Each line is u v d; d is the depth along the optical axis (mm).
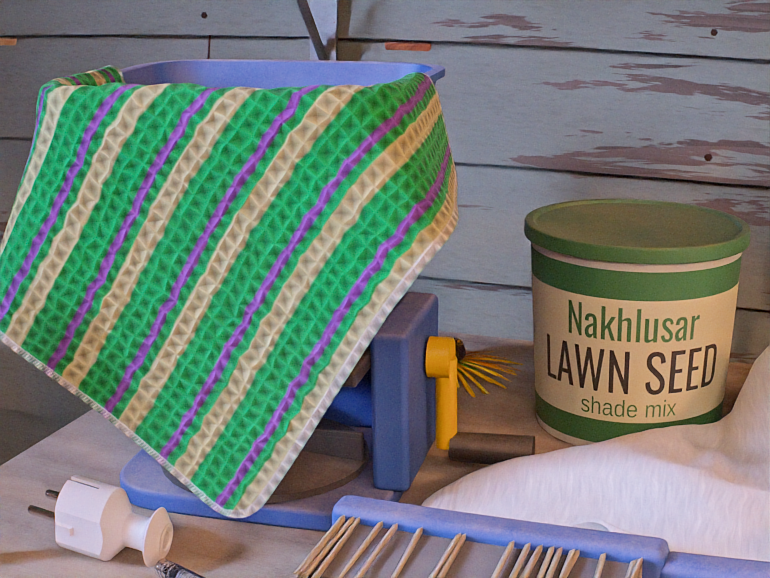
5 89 1028
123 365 563
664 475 589
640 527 570
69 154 540
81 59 1003
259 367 554
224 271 544
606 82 896
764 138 873
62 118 537
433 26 911
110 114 531
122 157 535
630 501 586
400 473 634
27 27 1002
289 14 939
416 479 684
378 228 526
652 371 710
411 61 930
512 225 937
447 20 908
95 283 550
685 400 723
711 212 787
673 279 696
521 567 520
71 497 555
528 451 662
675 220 764
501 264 943
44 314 553
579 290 707
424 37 914
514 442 665
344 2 927
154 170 535
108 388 566
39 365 561
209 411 564
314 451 657
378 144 529
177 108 527
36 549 572
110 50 995
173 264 546
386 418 627
